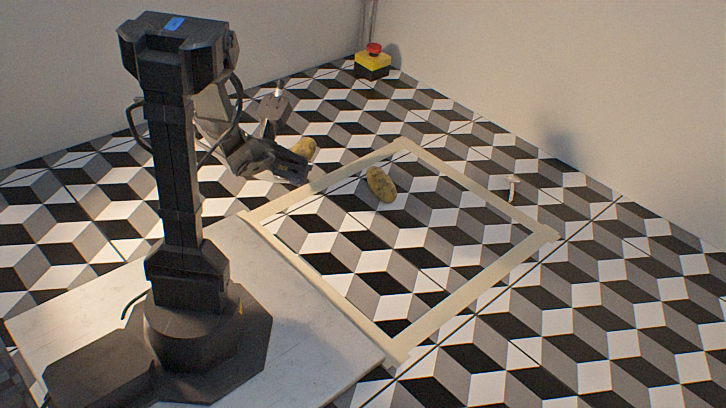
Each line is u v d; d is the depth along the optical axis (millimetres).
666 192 1130
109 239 968
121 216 1013
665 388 845
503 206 1136
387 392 796
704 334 931
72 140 1145
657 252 1074
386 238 1034
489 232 1073
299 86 1423
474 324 902
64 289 879
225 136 744
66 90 1082
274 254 958
